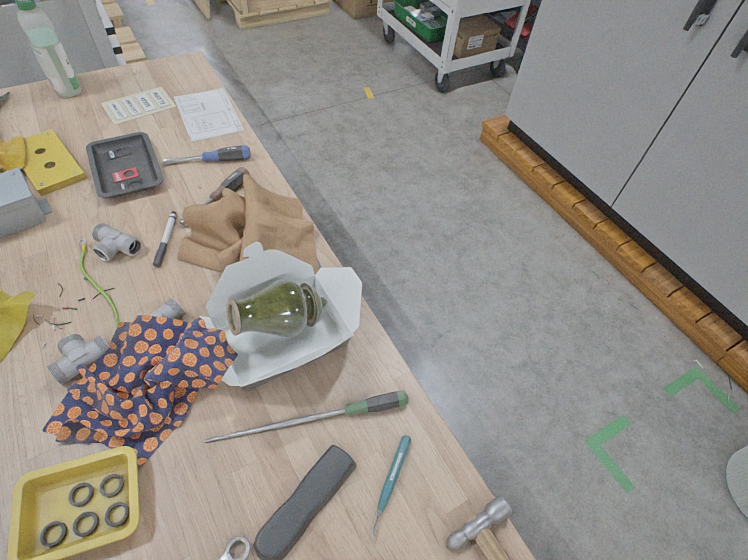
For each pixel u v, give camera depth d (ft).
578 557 4.708
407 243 7.028
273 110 8.737
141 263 2.890
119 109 3.755
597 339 6.266
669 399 5.820
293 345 2.632
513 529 2.158
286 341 2.644
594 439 5.445
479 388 5.720
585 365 6.018
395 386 2.533
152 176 3.322
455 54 9.340
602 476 5.202
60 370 2.335
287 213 3.156
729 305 5.792
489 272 6.813
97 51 4.608
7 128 3.537
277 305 2.430
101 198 3.185
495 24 9.198
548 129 7.254
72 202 3.144
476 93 9.583
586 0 5.962
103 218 3.081
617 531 4.878
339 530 2.103
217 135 3.665
